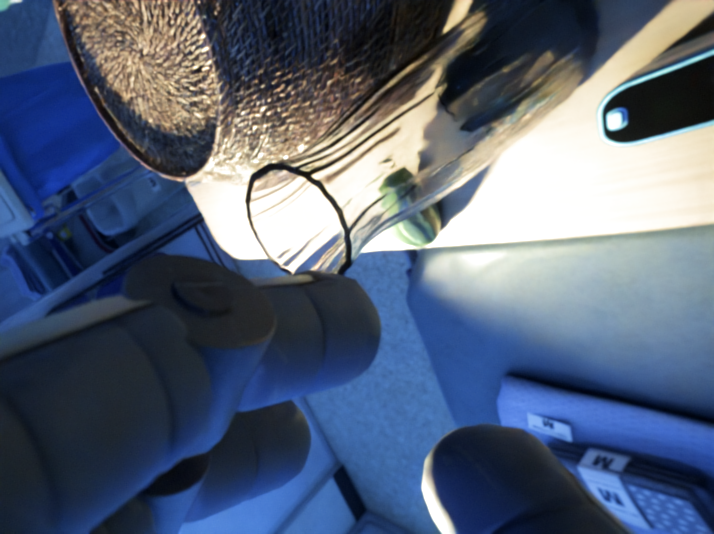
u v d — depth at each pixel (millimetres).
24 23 2607
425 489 71
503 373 766
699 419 621
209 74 322
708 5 274
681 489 617
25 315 1959
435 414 2028
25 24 2605
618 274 571
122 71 392
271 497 2721
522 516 59
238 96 318
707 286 535
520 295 665
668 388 616
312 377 57
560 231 359
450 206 408
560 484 61
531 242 616
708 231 510
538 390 703
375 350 63
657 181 312
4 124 1412
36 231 1513
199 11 282
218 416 51
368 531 2968
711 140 293
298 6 291
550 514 58
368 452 2629
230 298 50
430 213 391
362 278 1857
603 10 289
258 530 2686
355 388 2347
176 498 58
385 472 2624
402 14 315
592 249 572
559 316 645
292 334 53
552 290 631
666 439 636
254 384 52
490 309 712
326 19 297
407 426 2223
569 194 342
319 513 2879
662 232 528
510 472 62
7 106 1416
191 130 370
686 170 303
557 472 62
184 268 53
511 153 351
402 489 2600
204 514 67
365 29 307
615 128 281
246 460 68
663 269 544
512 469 62
